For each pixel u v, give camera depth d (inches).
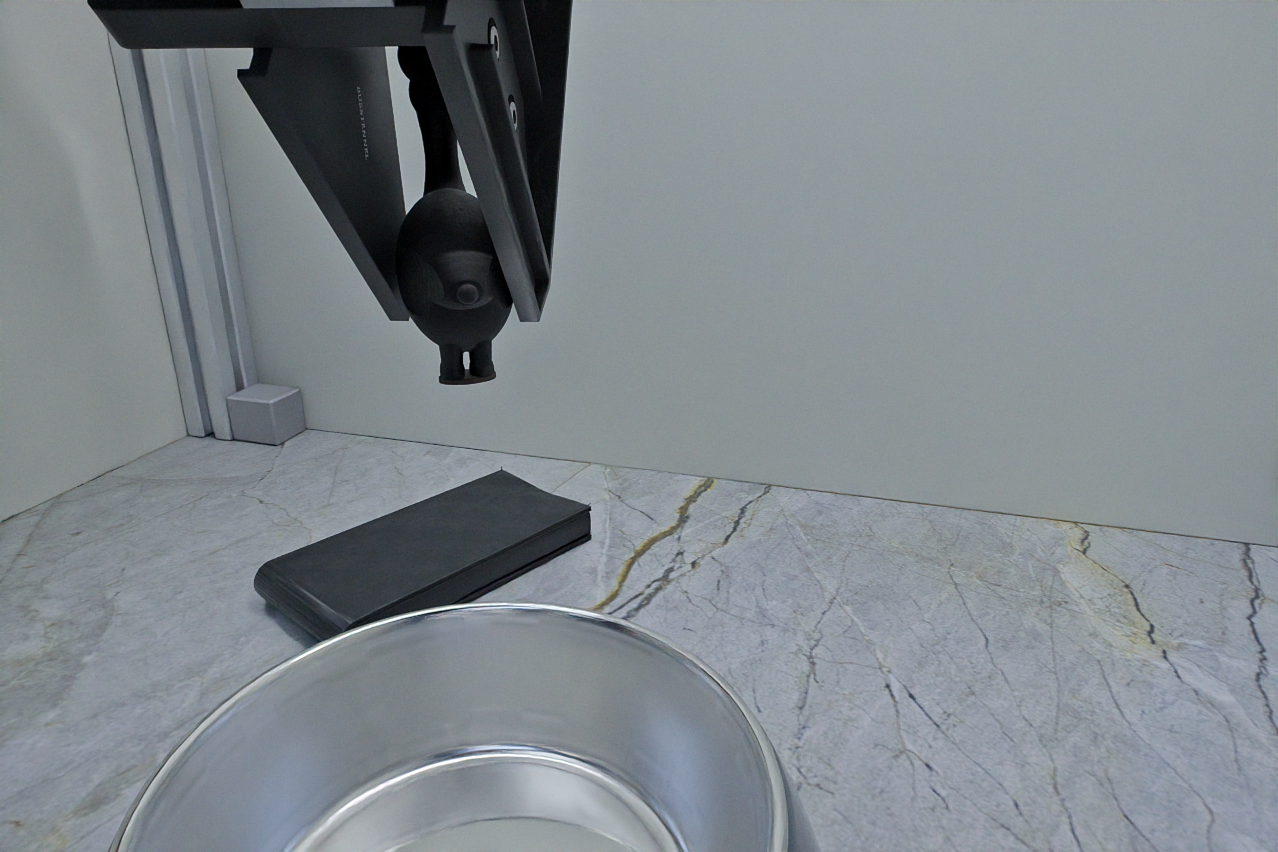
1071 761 12.69
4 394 19.10
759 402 21.30
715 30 18.46
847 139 18.55
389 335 23.45
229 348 24.32
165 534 18.96
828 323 20.12
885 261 19.27
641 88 19.31
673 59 18.90
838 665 14.83
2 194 18.56
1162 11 16.26
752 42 18.35
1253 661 15.15
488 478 20.11
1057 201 17.91
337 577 15.69
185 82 21.63
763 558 18.39
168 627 15.56
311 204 22.61
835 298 19.87
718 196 19.73
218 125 22.49
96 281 21.13
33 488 20.05
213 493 21.02
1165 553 18.92
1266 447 18.58
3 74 18.30
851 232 19.24
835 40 17.92
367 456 23.45
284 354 24.62
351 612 14.63
